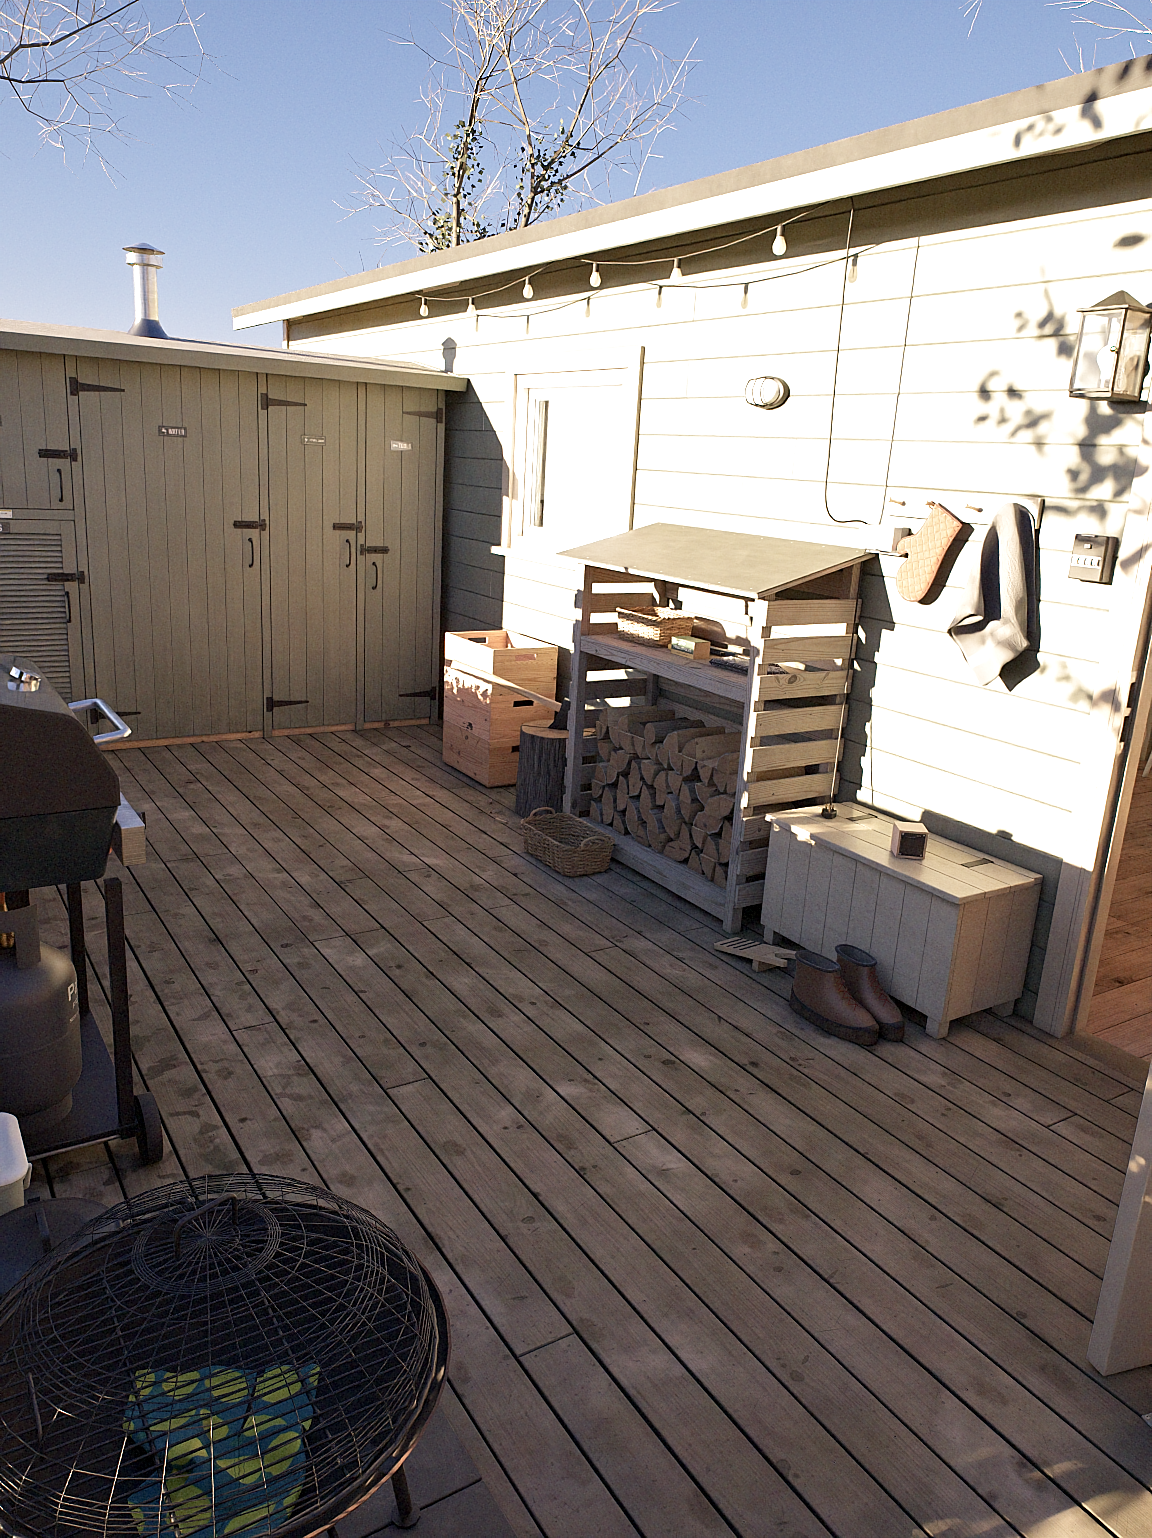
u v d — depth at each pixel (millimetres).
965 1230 2368
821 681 3691
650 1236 2283
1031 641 3177
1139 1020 3347
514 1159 2506
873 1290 2169
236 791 5004
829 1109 2779
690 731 4137
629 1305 2107
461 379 5847
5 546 5046
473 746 5343
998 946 3180
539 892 4059
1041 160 3010
